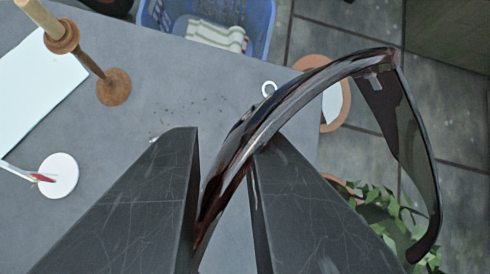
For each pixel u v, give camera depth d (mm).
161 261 54
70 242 57
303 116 431
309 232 63
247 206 390
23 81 373
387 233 506
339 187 649
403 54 1401
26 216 348
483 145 1359
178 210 66
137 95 399
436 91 1382
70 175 361
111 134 383
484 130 1378
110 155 377
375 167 1251
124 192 70
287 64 1291
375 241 62
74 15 409
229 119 412
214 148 400
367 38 1388
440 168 1299
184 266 66
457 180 1299
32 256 340
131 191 71
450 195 1278
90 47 403
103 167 373
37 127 371
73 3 1198
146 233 60
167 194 70
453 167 1310
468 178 1310
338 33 1367
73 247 56
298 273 54
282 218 66
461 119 1371
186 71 417
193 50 426
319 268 55
